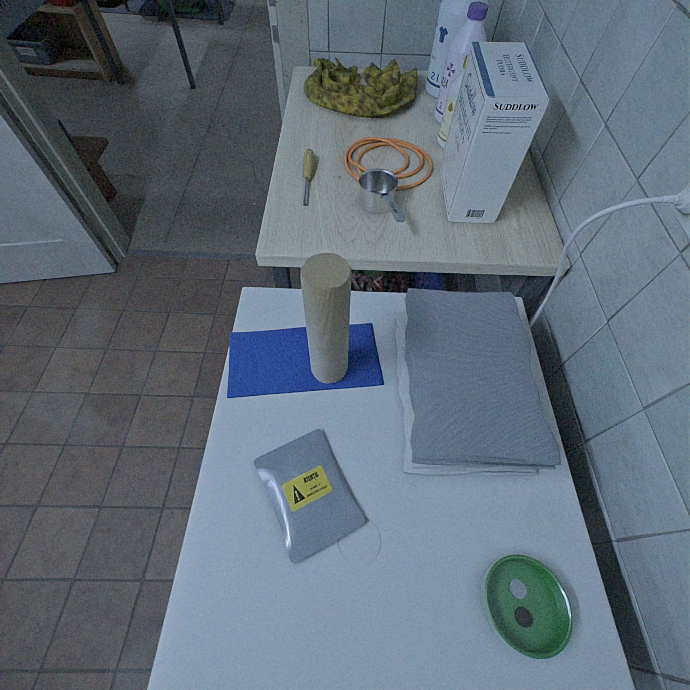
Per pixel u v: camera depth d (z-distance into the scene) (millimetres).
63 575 1229
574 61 781
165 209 2135
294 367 661
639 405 570
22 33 2796
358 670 456
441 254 746
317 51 1144
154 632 1156
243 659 459
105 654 1130
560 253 752
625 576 591
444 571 509
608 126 667
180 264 1925
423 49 1131
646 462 554
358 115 993
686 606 492
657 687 535
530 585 499
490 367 576
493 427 528
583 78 747
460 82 823
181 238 2020
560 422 767
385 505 550
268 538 525
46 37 2684
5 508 1327
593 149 703
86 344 1669
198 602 487
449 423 528
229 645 466
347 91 993
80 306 1776
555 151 830
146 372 1604
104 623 1166
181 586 495
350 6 1056
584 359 698
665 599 522
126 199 2169
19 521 1307
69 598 1197
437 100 970
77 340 1678
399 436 603
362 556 516
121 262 1923
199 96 2764
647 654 551
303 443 585
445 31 938
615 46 664
